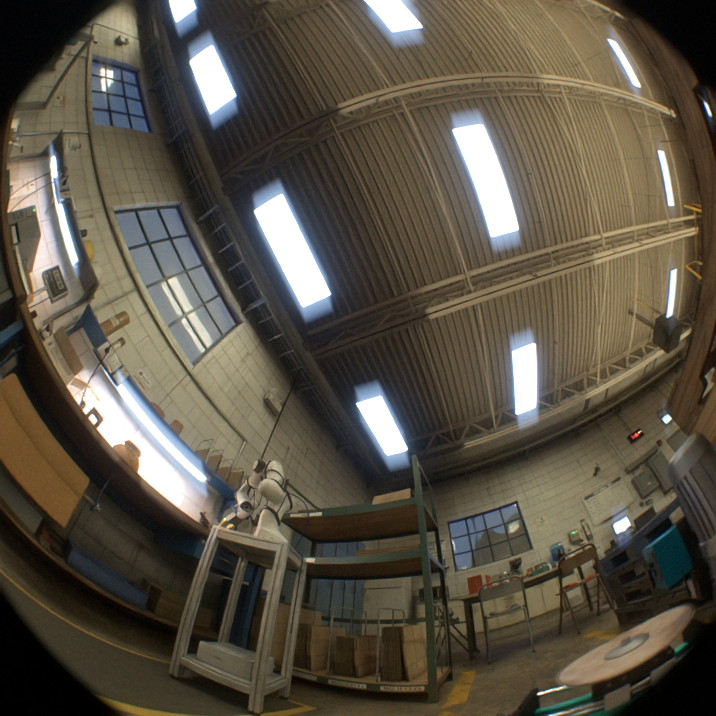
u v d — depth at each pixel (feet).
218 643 1.421
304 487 10.559
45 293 2.240
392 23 3.932
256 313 11.036
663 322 9.429
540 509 12.135
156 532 3.425
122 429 3.983
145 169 5.379
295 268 10.328
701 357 0.850
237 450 7.745
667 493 6.410
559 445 15.142
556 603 5.744
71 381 2.076
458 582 10.608
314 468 12.024
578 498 11.093
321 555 7.221
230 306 10.166
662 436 9.423
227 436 7.555
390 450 15.985
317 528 5.941
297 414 12.477
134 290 5.180
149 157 5.464
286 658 1.661
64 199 1.907
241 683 0.783
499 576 9.633
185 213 7.910
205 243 8.962
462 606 8.136
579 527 9.508
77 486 1.480
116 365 3.537
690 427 0.986
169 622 1.614
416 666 2.031
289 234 9.568
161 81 4.019
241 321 10.531
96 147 2.758
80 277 3.179
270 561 3.234
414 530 5.831
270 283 14.013
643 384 12.755
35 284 1.904
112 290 4.416
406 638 2.462
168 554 3.569
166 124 5.799
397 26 4.042
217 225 9.724
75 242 2.663
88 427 1.952
